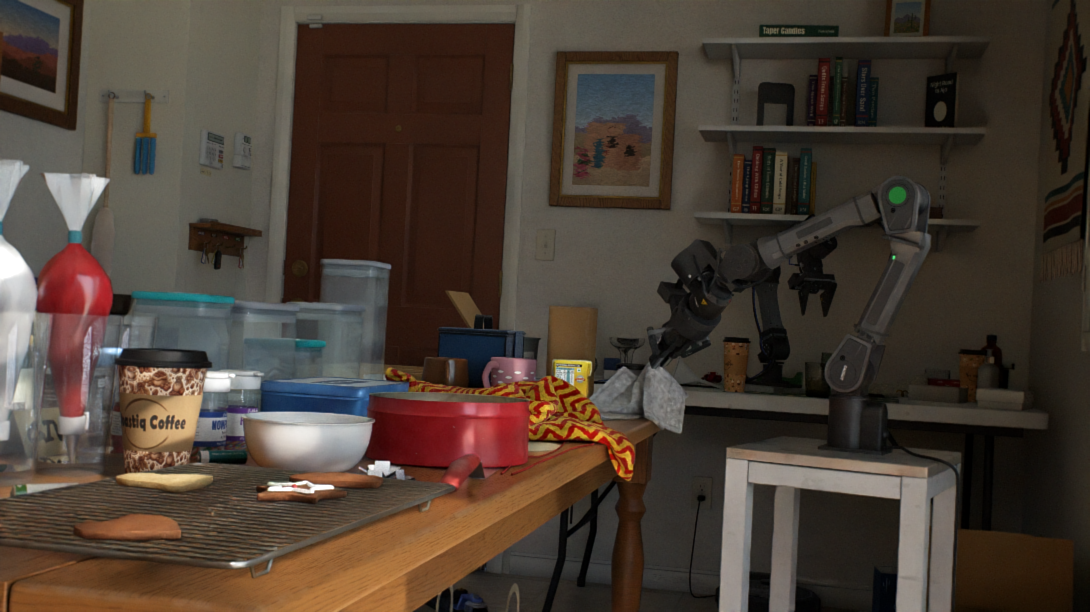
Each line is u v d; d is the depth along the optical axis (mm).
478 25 4443
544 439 1614
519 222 4371
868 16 4132
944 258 4055
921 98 4086
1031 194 4000
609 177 4303
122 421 1079
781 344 3717
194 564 673
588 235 4329
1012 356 4000
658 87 4272
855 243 4121
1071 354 3321
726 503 1840
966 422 3343
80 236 1112
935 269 4061
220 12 4332
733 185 4035
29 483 1035
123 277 4159
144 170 4098
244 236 4586
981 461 4013
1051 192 3619
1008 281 4009
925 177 4076
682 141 4262
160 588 676
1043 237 3779
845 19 4148
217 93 4337
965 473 3892
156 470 1031
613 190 4299
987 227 4028
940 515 1952
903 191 1838
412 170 4498
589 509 3924
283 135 4589
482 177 4424
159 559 678
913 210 1832
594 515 4147
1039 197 3948
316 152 4573
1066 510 3291
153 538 724
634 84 4291
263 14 4635
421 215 4476
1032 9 4015
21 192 3901
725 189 4224
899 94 4102
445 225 4455
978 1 4053
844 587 4095
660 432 4253
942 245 3979
